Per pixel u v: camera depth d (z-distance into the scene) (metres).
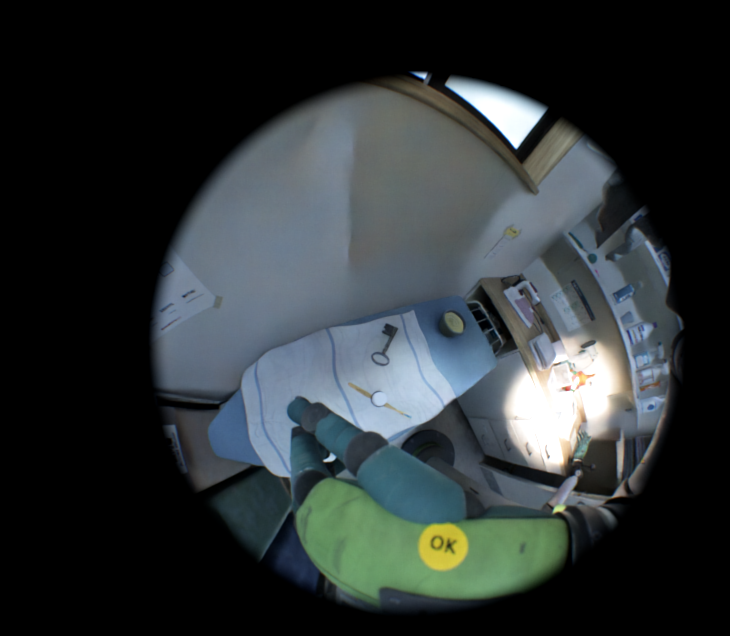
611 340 0.483
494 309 1.209
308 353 0.320
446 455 0.988
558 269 0.665
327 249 0.226
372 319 0.421
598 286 0.438
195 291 0.085
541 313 0.861
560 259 0.628
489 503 0.379
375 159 0.117
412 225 0.267
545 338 0.616
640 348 0.314
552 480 0.705
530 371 0.607
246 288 0.172
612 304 0.355
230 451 0.148
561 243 0.578
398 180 0.162
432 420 1.195
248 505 0.202
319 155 0.080
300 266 0.221
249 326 0.245
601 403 0.573
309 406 0.064
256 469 0.405
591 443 0.625
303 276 0.246
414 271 0.433
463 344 0.517
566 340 0.763
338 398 0.314
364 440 0.050
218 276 0.111
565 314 0.723
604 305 0.481
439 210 0.251
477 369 0.502
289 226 0.144
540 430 0.608
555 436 0.527
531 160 0.168
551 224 0.409
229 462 0.248
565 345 0.778
